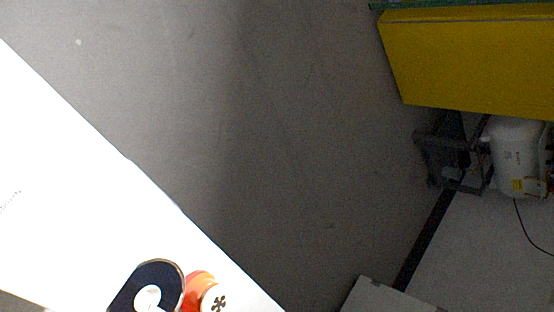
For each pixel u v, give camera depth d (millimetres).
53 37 1217
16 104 393
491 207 3244
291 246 2205
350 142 2407
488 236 3108
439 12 2114
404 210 3077
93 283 396
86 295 393
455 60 2190
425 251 3238
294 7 1883
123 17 1350
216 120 1695
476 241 3122
